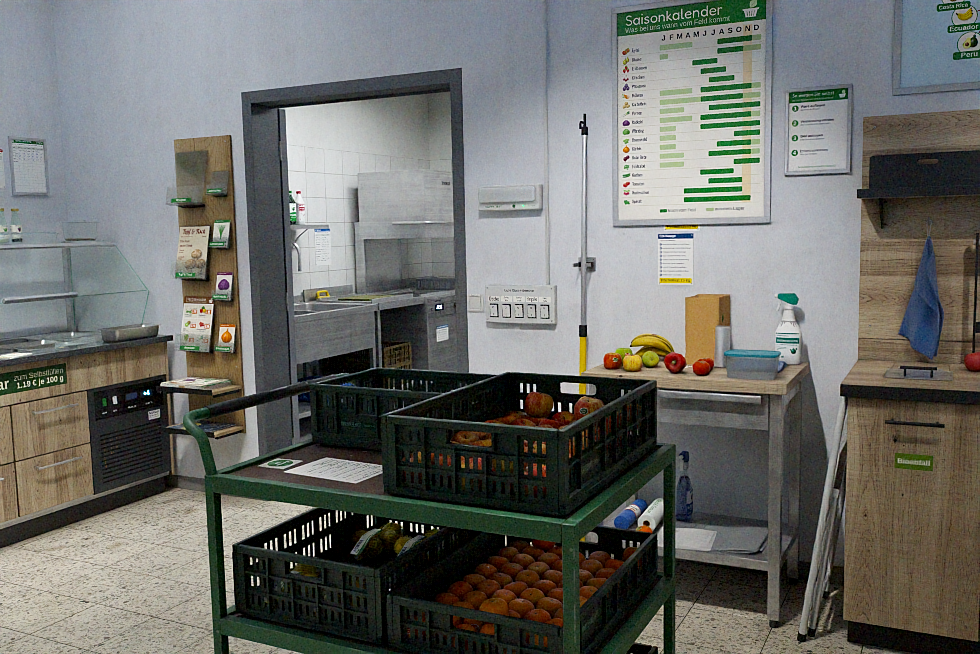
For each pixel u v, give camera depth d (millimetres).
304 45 4501
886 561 2980
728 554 3308
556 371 4075
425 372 2507
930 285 3258
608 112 3842
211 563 2077
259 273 4783
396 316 7735
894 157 3234
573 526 1658
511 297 4098
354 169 7933
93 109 5200
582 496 1785
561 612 1941
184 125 4906
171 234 5032
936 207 3308
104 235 5267
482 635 1819
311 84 4502
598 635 1896
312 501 1925
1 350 4636
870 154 3388
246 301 4841
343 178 7795
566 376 2313
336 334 6542
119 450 4785
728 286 3694
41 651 3187
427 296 7645
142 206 5108
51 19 5256
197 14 4785
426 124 8979
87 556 4125
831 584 3628
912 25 3290
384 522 2615
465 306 4244
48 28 5240
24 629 3369
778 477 3178
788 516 3602
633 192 3820
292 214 6929
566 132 3935
